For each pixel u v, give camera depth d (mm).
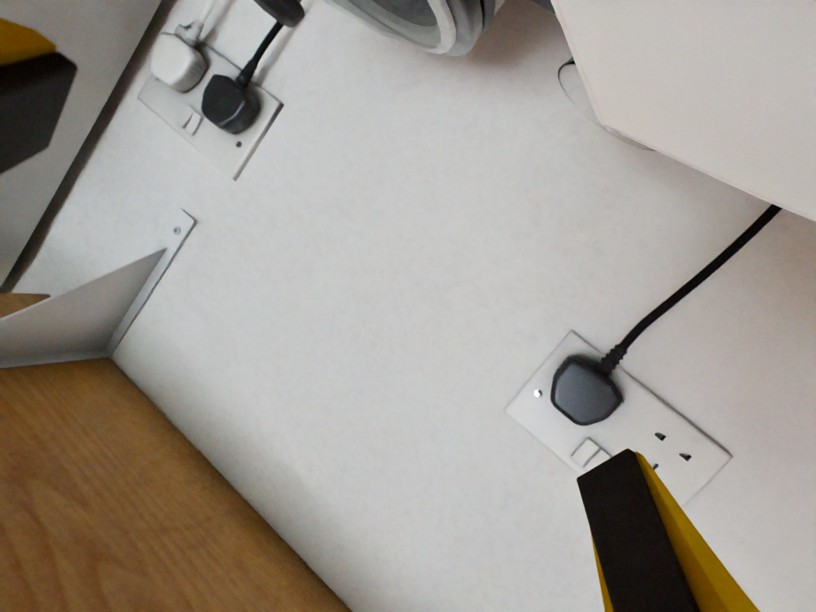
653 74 77
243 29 511
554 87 427
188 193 532
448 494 458
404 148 465
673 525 71
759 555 390
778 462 385
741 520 393
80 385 499
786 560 386
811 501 380
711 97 72
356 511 484
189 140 521
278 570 467
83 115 528
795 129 66
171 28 535
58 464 411
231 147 507
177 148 536
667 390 406
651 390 409
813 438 379
